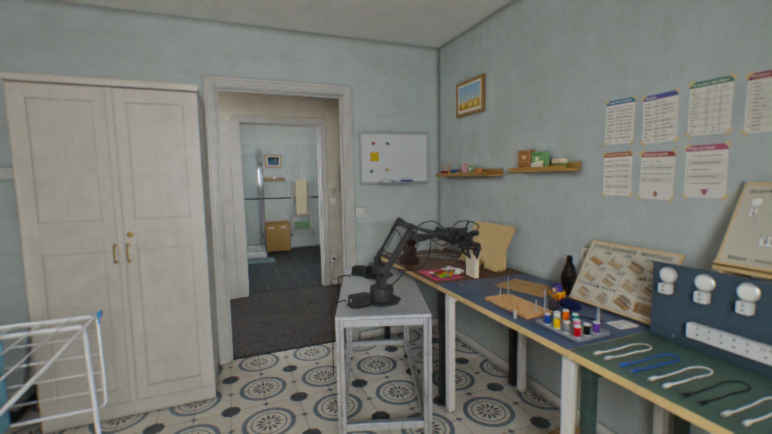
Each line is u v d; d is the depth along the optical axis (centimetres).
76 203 216.0
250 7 255.3
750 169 143.3
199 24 273.1
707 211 156.7
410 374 276.9
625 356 135.3
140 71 262.6
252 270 602.3
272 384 266.9
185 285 239.6
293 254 723.8
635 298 171.2
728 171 149.5
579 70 208.8
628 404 193.0
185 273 239.0
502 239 262.5
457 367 285.8
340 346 195.8
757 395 110.9
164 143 229.0
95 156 217.3
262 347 325.8
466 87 303.2
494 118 276.5
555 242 230.5
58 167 211.7
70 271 217.6
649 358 132.9
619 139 189.7
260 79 290.7
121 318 227.9
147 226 228.7
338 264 512.9
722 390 113.6
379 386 261.8
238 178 450.1
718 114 151.5
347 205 322.7
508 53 259.6
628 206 187.3
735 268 133.2
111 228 222.3
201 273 241.6
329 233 504.9
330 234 505.5
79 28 248.8
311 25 286.7
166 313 237.0
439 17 276.4
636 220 184.0
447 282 232.7
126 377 231.4
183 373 243.4
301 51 299.9
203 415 233.4
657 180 174.1
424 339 197.3
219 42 278.6
